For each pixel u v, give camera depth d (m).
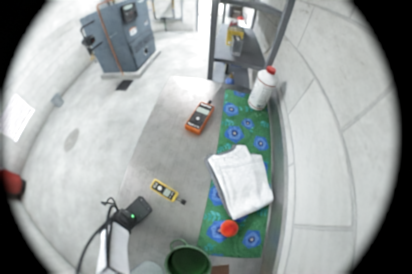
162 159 0.494
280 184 0.393
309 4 0.230
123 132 1.585
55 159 1.328
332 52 0.195
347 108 0.169
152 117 0.588
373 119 0.102
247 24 1.598
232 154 0.498
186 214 0.400
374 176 0.088
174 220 0.388
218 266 0.303
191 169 0.478
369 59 0.092
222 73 1.308
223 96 0.655
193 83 0.701
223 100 0.641
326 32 0.198
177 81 0.710
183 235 0.363
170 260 0.297
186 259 0.313
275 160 0.476
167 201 0.419
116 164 1.373
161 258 0.316
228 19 1.773
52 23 1.071
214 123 0.574
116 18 1.191
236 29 0.790
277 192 0.397
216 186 0.436
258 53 0.842
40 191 1.033
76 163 1.336
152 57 2.343
